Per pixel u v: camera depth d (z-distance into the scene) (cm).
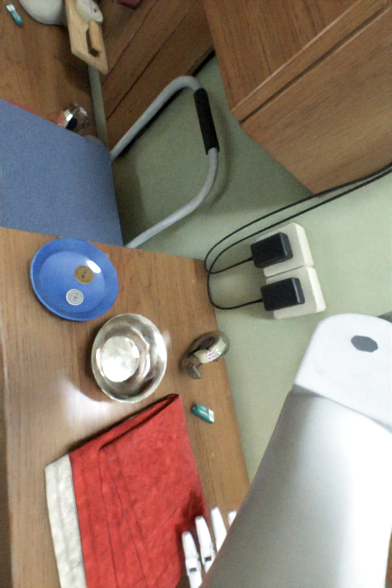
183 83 49.8
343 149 30.6
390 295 35.9
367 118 26.4
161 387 40.7
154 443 33.9
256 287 49.5
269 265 42.7
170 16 61.6
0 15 75.5
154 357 38.1
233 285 52.9
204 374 48.5
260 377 48.8
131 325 36.6
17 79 74.2
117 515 28.8
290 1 19.3
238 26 22.3
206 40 54.1
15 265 30.3
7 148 47.8
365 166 35.2
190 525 34.6
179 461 35.9
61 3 85.6
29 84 76.5
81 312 33.4
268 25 20.4
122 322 35.2
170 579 30.9
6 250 30.0
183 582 35.2
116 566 27.4
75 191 55.9
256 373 49.3
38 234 33.1
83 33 76.3
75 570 26.4
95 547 26.8
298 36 18.9
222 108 55.2
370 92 23.2
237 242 49.9
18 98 72.9
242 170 51.8
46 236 33.7
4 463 25.8
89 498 27.6
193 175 60.5
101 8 83.4
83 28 76.8
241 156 52.0
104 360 35.0
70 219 53.4
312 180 36.2
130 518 29.3
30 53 79.5
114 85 77.8
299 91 21.8
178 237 63.6
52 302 31.2
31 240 32.3
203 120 45.5
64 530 26.6
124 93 74.2
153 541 30.5
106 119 80.9
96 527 27.3
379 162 34.9
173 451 35.6
